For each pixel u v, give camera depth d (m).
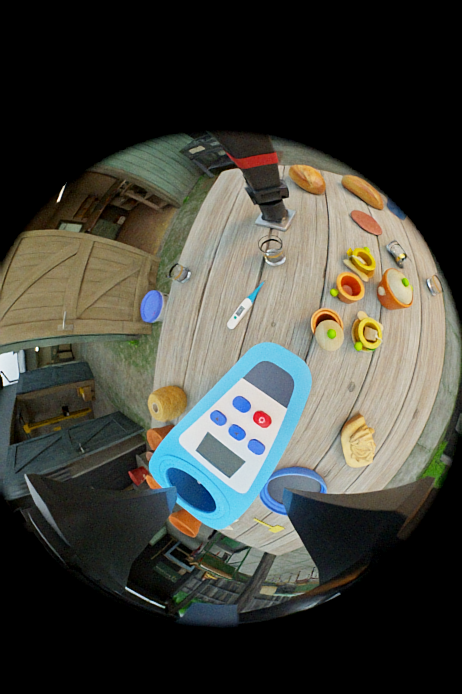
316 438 0.267
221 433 0.127
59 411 2.775
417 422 0.117
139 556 2.010
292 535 0.312
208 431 0.132
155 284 1.509
